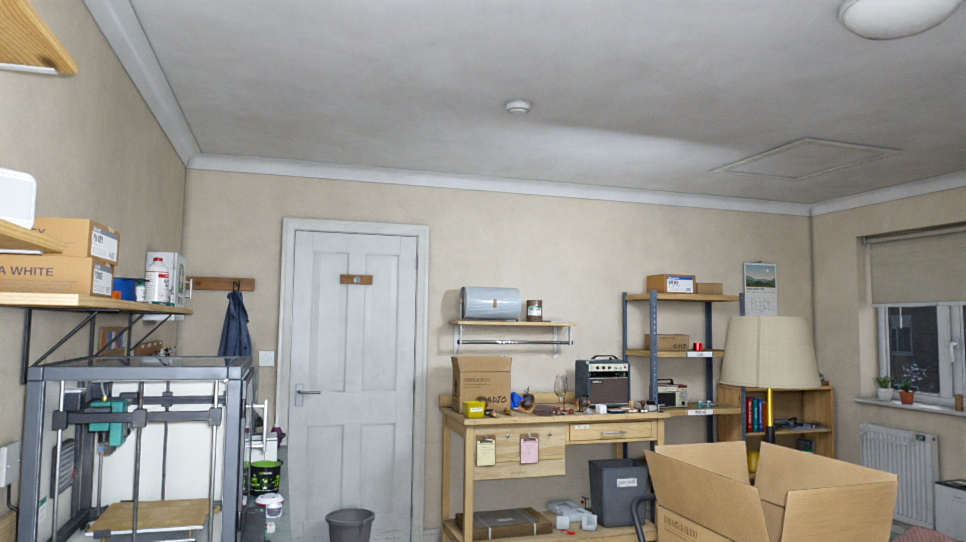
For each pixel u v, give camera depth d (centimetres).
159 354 283.0
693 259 476.1
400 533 397.8
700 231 479.8
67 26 167.9
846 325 475.1
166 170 316.8
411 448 403.9
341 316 398.2
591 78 253.7
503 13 201.3
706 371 469.4
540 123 311.9
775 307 492.9
